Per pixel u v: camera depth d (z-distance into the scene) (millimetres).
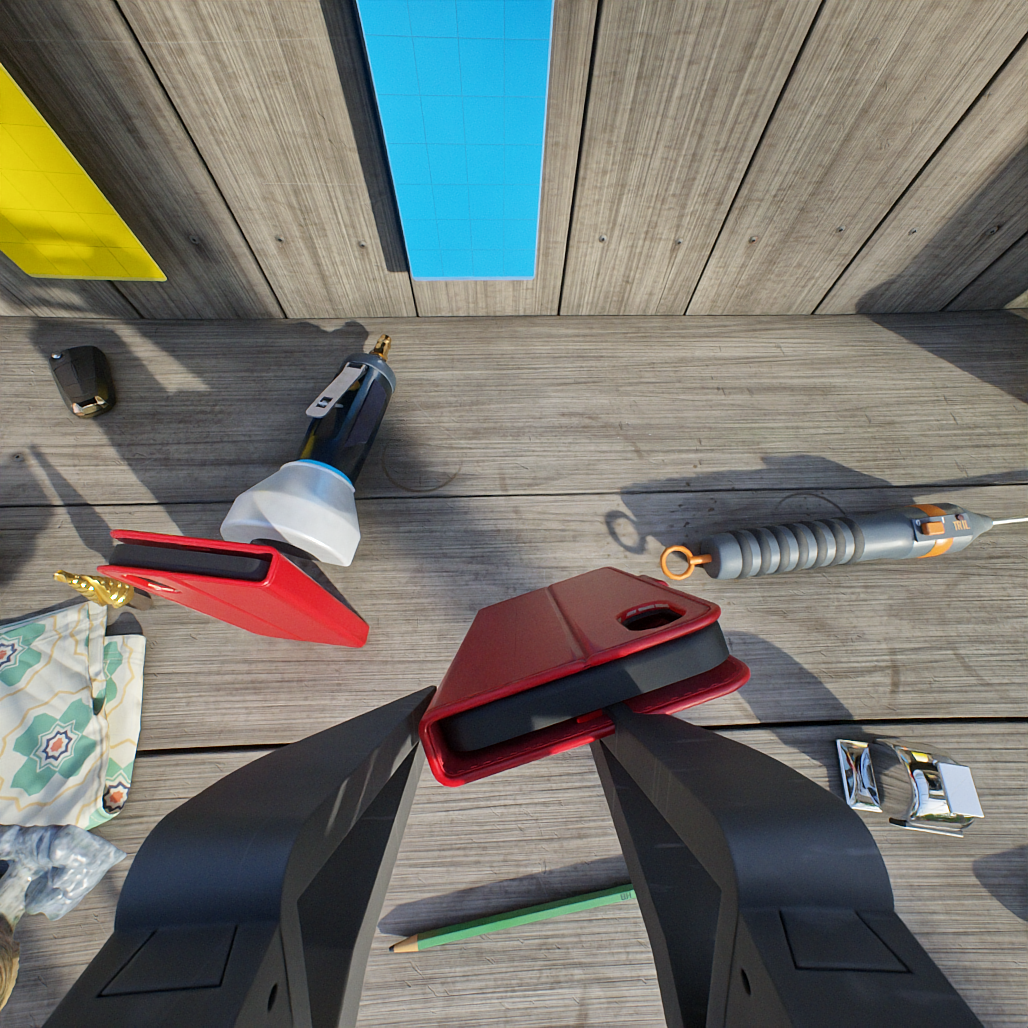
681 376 437
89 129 316
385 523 371
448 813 294
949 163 356
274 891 59
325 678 324
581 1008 260
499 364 437
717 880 64
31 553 354
